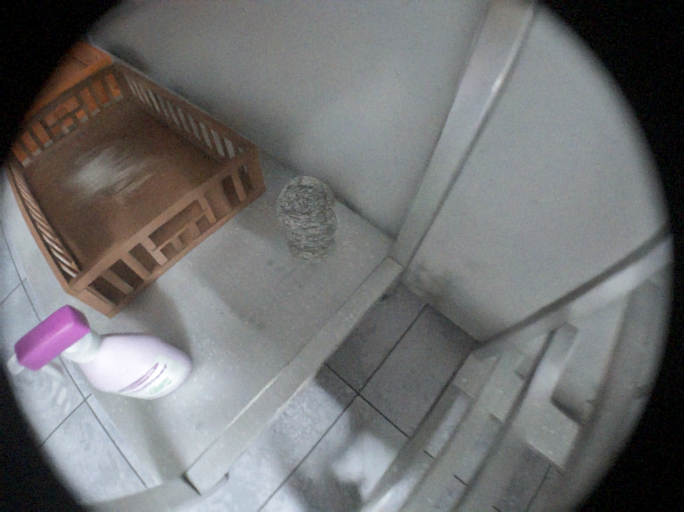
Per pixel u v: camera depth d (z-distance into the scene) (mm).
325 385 667
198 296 543
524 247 454
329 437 618
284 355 499
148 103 814
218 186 536
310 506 555
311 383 668
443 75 360
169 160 695
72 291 408
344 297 552
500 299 572
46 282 541
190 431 438
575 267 410
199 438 434
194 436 435
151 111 761
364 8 360
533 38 262
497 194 426
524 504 555
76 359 272
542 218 399
